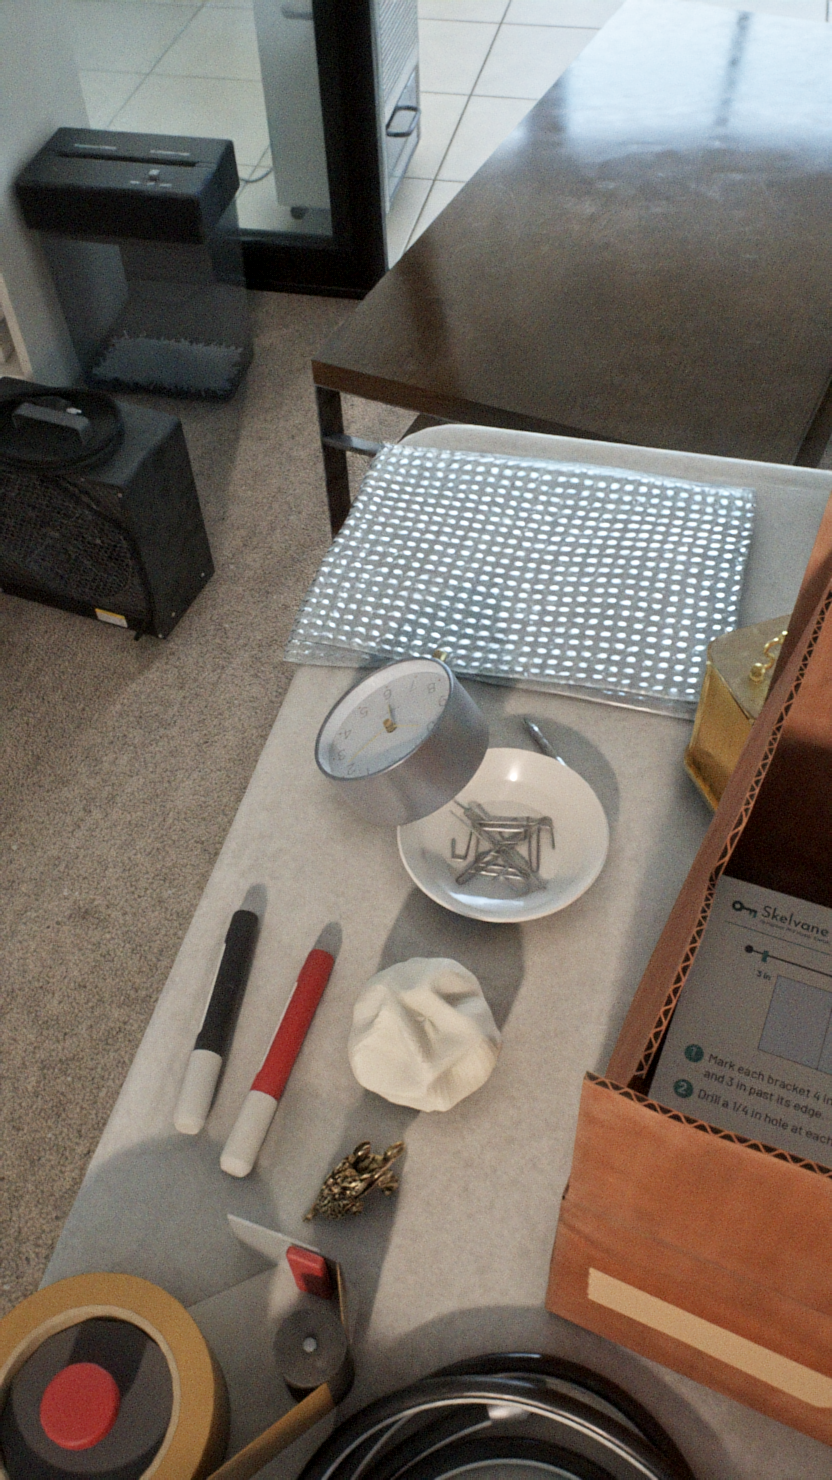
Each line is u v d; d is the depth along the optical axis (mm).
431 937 724
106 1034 1503
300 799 789
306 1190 636
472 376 1558
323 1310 549
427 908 736
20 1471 524
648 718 820
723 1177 386
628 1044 481
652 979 513
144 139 2069
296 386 2298
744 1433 561
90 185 1981
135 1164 648
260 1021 695
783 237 1732
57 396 1798
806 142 1896
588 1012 691
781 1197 378
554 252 1729
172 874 1642
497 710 829
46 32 2052
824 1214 373
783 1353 483
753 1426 562
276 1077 656
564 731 816
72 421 1718
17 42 1974
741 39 2125
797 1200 374
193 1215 630
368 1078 635
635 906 732
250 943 712
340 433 1691
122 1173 644
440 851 754
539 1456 549
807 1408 505
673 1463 539
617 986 701
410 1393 555
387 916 734
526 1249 614
